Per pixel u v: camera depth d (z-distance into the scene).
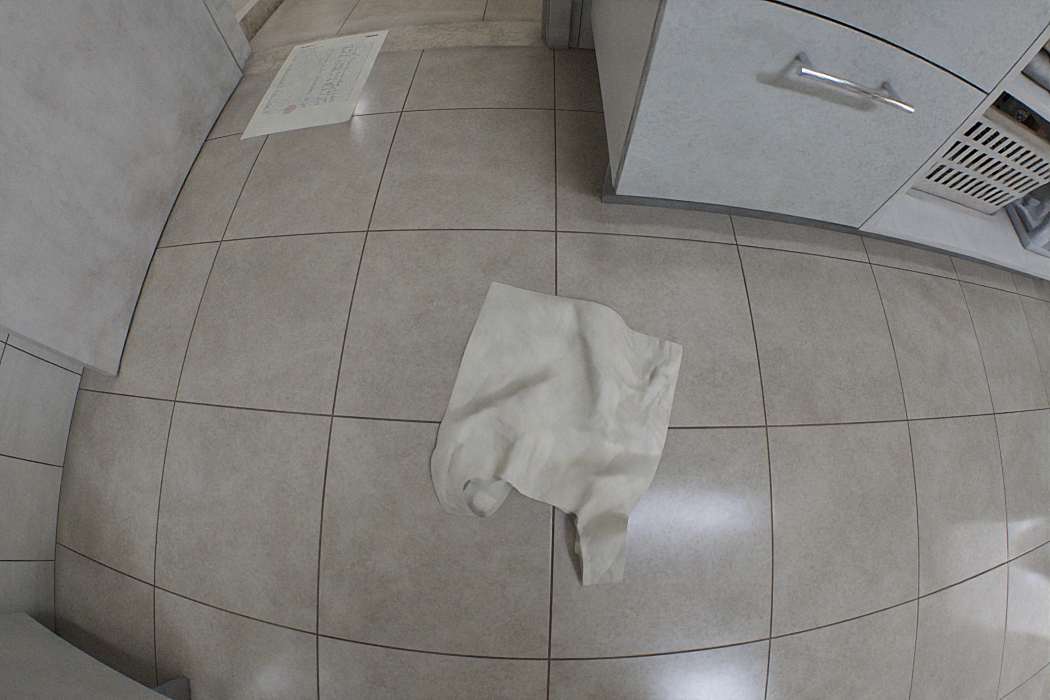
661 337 0.637
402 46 0.903
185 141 0.730
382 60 0.882
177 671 0.439
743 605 0.503
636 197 0.699
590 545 0.493
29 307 0.394
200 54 0.699
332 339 0.632
